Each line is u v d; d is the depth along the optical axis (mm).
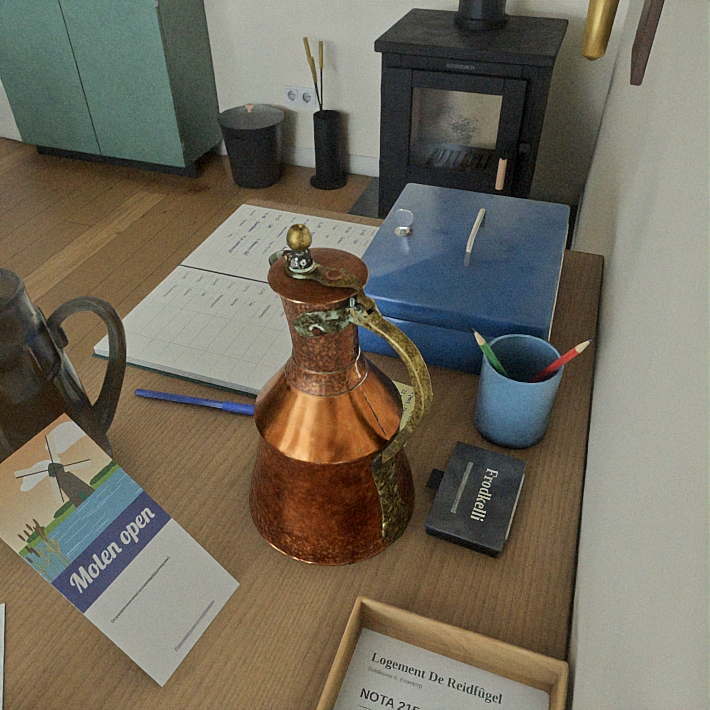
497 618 534
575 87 2397
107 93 2687
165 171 2928
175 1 2484
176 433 696
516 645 517
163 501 627
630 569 371
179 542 544
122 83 2632
